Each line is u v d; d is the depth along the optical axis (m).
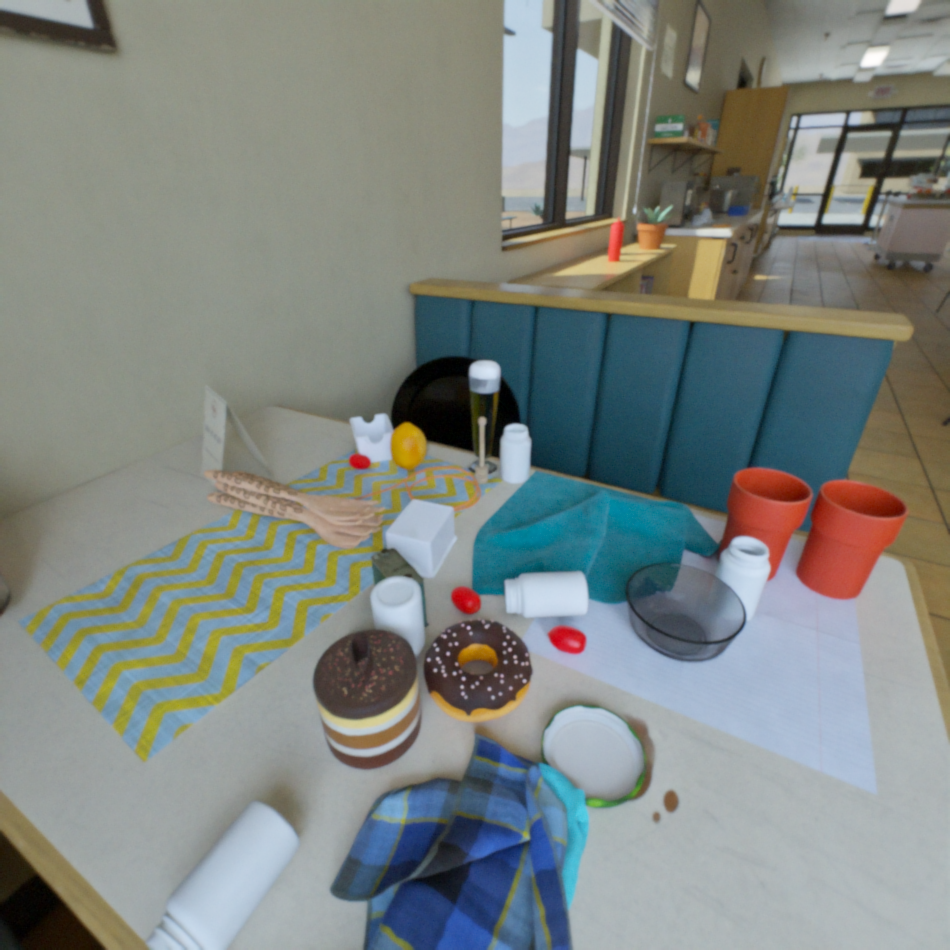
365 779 0.416
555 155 2.406
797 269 7.646
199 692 0.488
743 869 0.358
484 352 1.407
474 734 0.428
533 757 0.430
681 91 3.655
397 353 1.495
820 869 0.357
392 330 1.450
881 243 7.941
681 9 3.180
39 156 0.699
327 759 0.431
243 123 0.936
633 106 2.893
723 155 5.405
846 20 6.829
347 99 1.126
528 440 0.800
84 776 0.421
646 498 0.774
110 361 0.836
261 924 0.335
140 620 0.570
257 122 0.958
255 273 1.029
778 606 0.577
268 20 0.931
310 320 1.181
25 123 0.679
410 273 1.460
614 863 0.362
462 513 0.750
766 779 0.411
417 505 0.671
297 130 1.036
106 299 0.810
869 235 11.729
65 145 0.721
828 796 0.399
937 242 7.021
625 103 2.905
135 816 0.394
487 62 1.545
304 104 1.036
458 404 1.294
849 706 0.467
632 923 0.333
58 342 0.768
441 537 0.638
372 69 1.167
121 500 0.794
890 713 0.460
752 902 0.341
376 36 1.155
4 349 0.715
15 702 0.483
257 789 0.410
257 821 0.345
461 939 0.311
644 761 0.414
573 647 0.509
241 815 0.353
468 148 1.563
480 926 0.321
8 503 0.761
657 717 0.460
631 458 1.312
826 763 0.422
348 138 1.153
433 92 1.365
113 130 0.766
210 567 0.648
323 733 0.451
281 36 0.960
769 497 0.626
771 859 0.363
